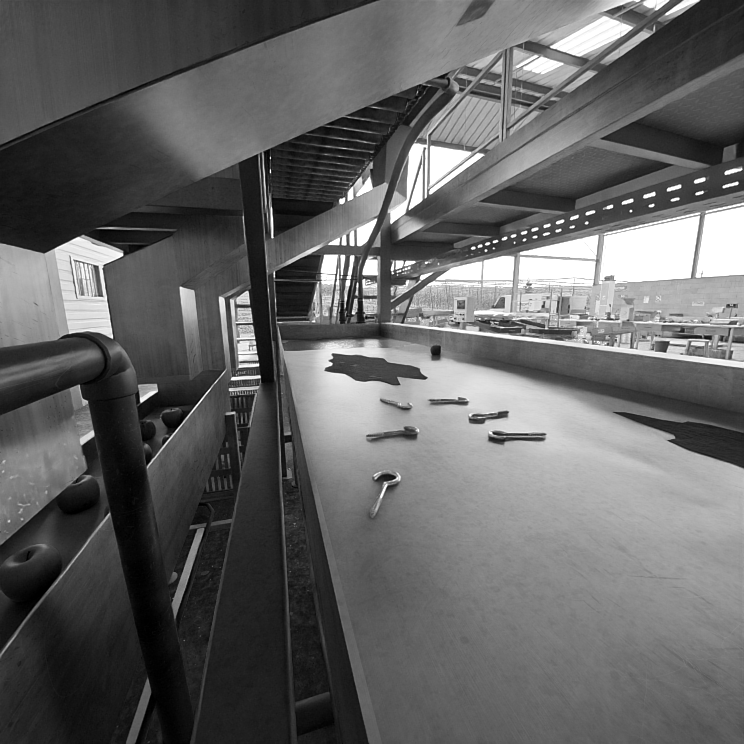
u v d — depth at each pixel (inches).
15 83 8.85
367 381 31.51
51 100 9.17
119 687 15.91
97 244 62.84
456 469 13.72
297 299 215.40
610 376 28.69
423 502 11.36
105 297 193.35
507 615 6.99
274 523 12.21
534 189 56.30
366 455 15.21
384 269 89.64
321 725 18.41
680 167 44.80
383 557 8.80
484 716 5.17
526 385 29.04
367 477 13.16
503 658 6.09
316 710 18.63
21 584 17.05
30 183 10.99
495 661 6.04
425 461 14.51
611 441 16.30
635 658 5.97
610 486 12.10
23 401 7.55
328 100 16.18
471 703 5.36
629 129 35.08
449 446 16.09
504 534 9.62
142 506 13.57
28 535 23.32
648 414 20.40
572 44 303.53
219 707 6.37
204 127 13.23
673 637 6.33
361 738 3.20
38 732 10.54
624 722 4.99
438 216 63.27
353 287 129.09
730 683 5.42
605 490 11.84
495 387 28.44
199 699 6.53
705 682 5.47
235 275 68.16
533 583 7.82
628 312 301.30
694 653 5.99
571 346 32.59
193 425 34.34
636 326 281.03
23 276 14.40
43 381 8.05
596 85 31.13
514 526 9.98
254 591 9.19
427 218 67.72
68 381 9.20
